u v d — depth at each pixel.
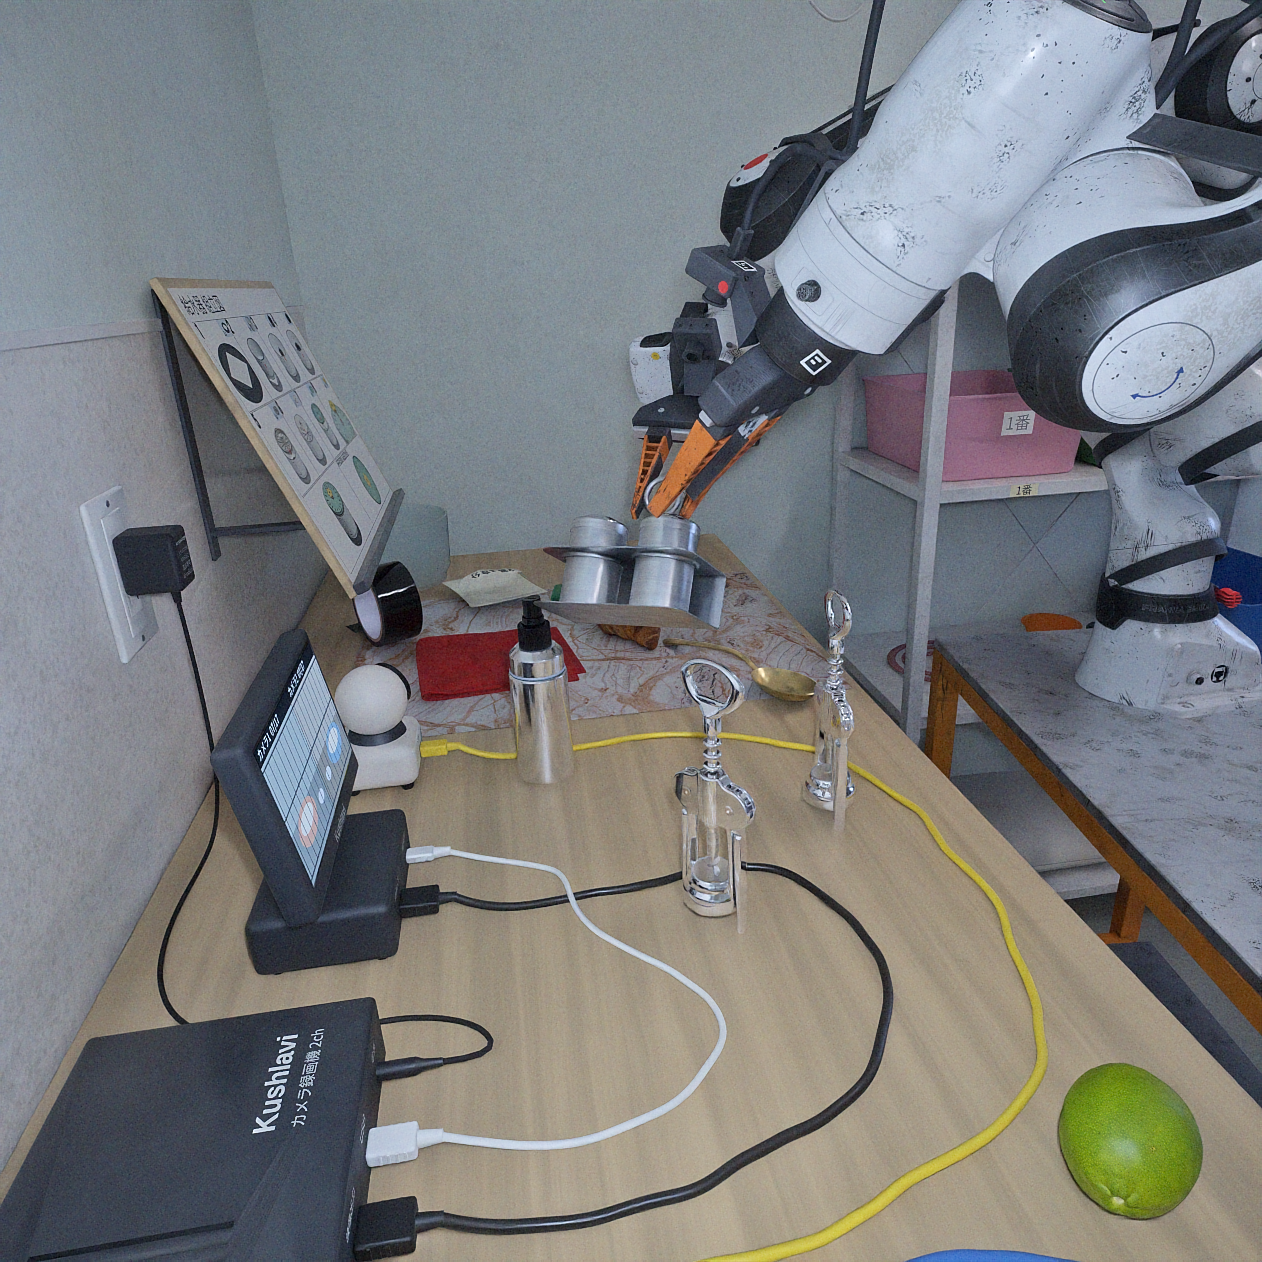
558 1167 0.436
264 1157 0.395
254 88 1.246
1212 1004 1.523
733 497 1.656
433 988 0.552
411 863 0.673
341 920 0.554
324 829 0.560
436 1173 0.436
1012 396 1.302
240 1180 0.385
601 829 0.704
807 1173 0.428
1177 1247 0.388
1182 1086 0.464
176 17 0.929
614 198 1.441
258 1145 0.401
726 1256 0.388
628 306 1.504
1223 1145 0.432
